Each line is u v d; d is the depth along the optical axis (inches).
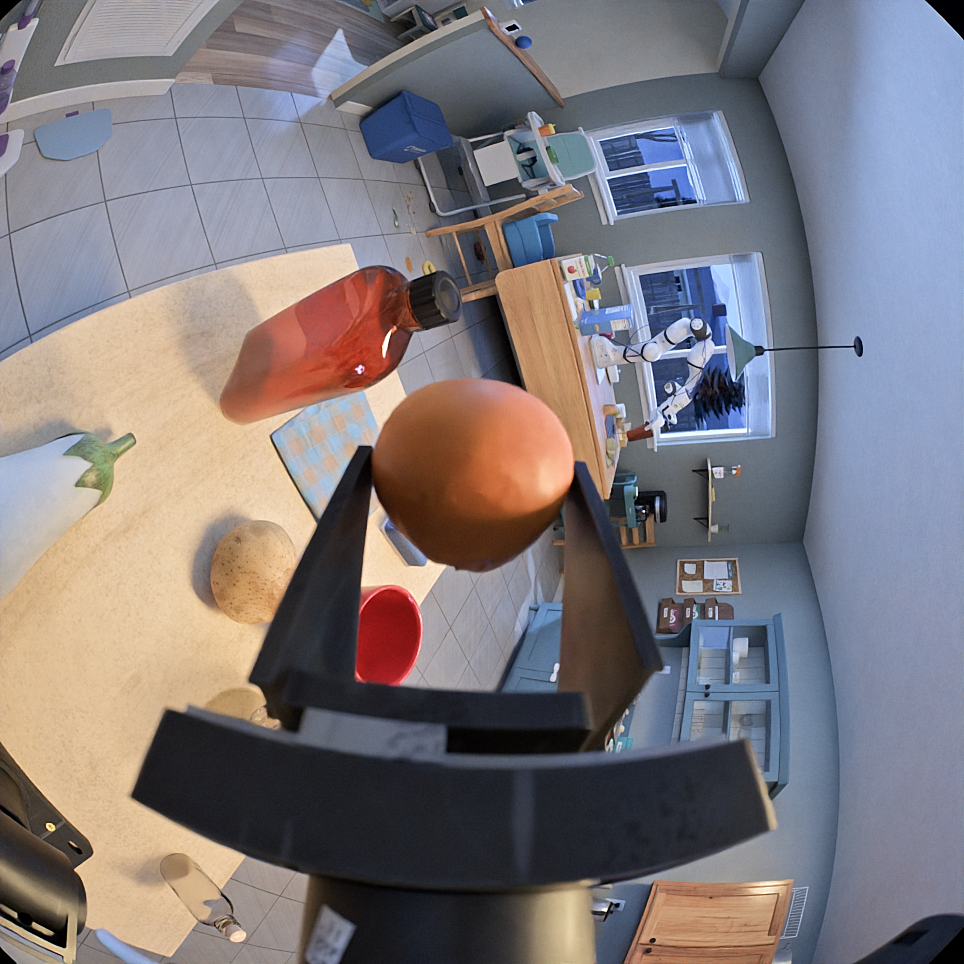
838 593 81.51
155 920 4.82
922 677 32.78
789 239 76.92
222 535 11.63
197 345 10.81
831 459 89.57
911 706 33.51
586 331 80.30
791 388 99.05
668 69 62.47
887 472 54.84
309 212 54.68
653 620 121.74
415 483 3.87
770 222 77.12
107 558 8.12
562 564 156.24
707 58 54.86
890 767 32.75
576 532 4.37
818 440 100.24
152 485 9.57
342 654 3.76
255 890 33.88
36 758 4.50
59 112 14.06
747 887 37.20
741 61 44.98
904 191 24.65
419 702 2.36
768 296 89.47
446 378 89.92
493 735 2.30
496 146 76.52
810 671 80.97
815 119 39.21
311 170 53.77
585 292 85.08
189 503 10.65
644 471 136.82
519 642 118.01
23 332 20.91
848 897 21.28
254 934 29.31
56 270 22.87
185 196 35.40
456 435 3.75
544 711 2.35
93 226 25.48
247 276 12.27
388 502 4.21
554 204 80.73
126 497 8.80
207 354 11.16
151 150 28.76
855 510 72.81
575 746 2.44
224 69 33.02
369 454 4.61
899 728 35.00
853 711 56.98
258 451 13.03
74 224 23.18
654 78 66.10
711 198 81.91
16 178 13.60
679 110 69.63
